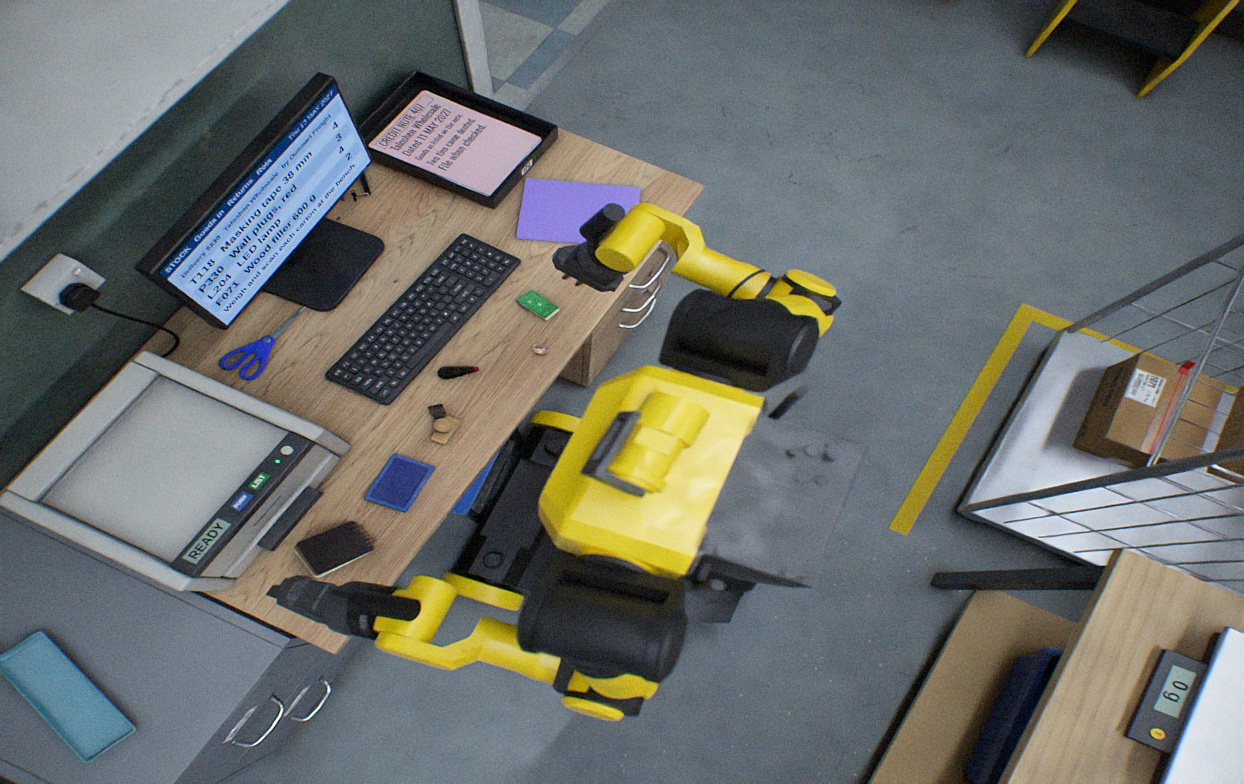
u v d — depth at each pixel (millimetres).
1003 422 2453
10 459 1547
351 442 1627
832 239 2636
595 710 1093
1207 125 2841
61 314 1432
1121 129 2821
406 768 2090
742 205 2665
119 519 1399
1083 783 1354
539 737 2125
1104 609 1448
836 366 2492
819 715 2167
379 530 1573
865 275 2598
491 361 1694
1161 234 2688
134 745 1445
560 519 938
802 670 2202
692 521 928
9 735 1444
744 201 2671
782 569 915
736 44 2877
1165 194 2740
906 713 1988
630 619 879
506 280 1756
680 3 2928
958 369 2504
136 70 973
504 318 1727
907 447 2416
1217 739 1336
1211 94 2886
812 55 2873
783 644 2222
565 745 2121
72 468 1421
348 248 1751
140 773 1431
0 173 921
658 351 2487
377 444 1628
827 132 2770
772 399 2450
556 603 902
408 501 1582
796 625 2239
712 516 930
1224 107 2870
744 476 947
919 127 2790
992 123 2807
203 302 1457
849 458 959
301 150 1461
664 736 2136
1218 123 2846
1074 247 2659
